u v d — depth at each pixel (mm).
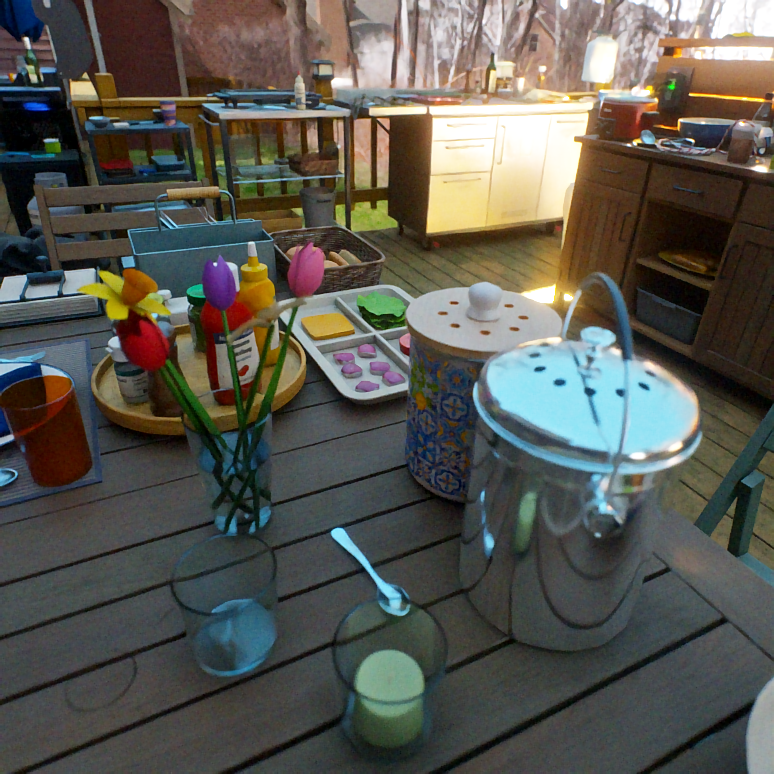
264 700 471
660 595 571
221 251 1146
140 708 465
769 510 1760
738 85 2398
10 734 447
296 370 882
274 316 448
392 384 891
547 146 3822
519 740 450
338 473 720
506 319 615
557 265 3703
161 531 629
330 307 1158
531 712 468
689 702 480
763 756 410
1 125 4203
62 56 4146
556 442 406
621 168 2474
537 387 436
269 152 9347
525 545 465
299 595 562
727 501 919
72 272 1204
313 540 623
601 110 2528
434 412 617
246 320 755
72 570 582
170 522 641
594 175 2616
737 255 2092
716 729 474
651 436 402
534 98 3726
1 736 446
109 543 613
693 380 2443
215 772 425
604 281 427
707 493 1819
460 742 447
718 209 2121
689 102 2601
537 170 3878
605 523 404
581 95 4476
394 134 3856
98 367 846
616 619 506
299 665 498
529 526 454
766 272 2020
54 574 577
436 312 627
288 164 3569
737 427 2144
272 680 486
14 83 4117
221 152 9234
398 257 3776
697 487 1843
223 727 453
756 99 2416
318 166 3357
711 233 2619
